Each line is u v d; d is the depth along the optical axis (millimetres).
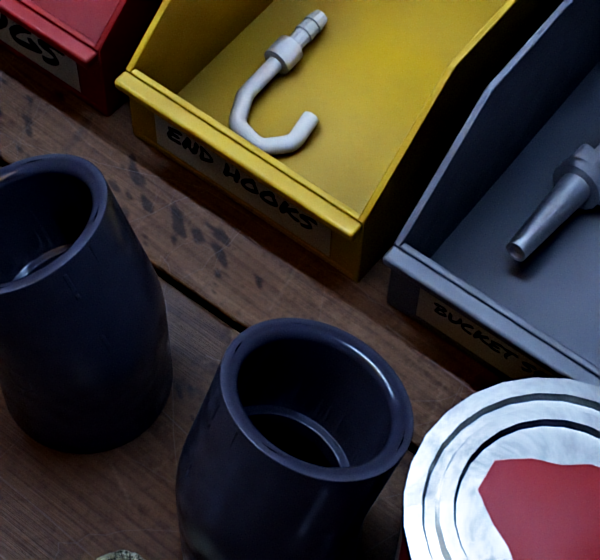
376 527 528
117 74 604
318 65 629
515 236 567
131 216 593
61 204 515
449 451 449
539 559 431
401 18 643
